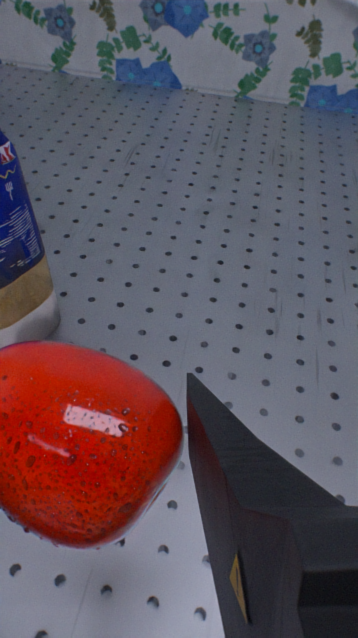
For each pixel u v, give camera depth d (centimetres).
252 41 63.9
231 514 7.6
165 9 63.1
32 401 10.8
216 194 50.6
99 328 36.2
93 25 66.3
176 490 27.7
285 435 30.7
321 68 64.6
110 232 44.7
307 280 41.7
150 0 62.7
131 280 40.2
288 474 7.8
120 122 61.3
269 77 66.8
